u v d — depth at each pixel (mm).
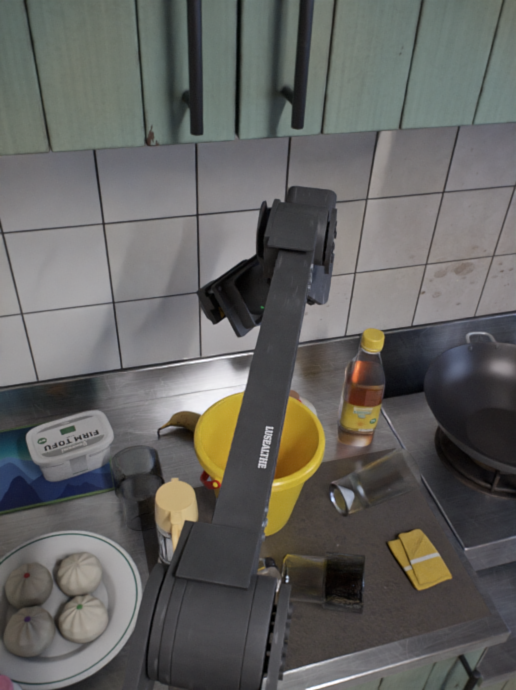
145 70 558
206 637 351
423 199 1159
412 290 1291
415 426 1313
